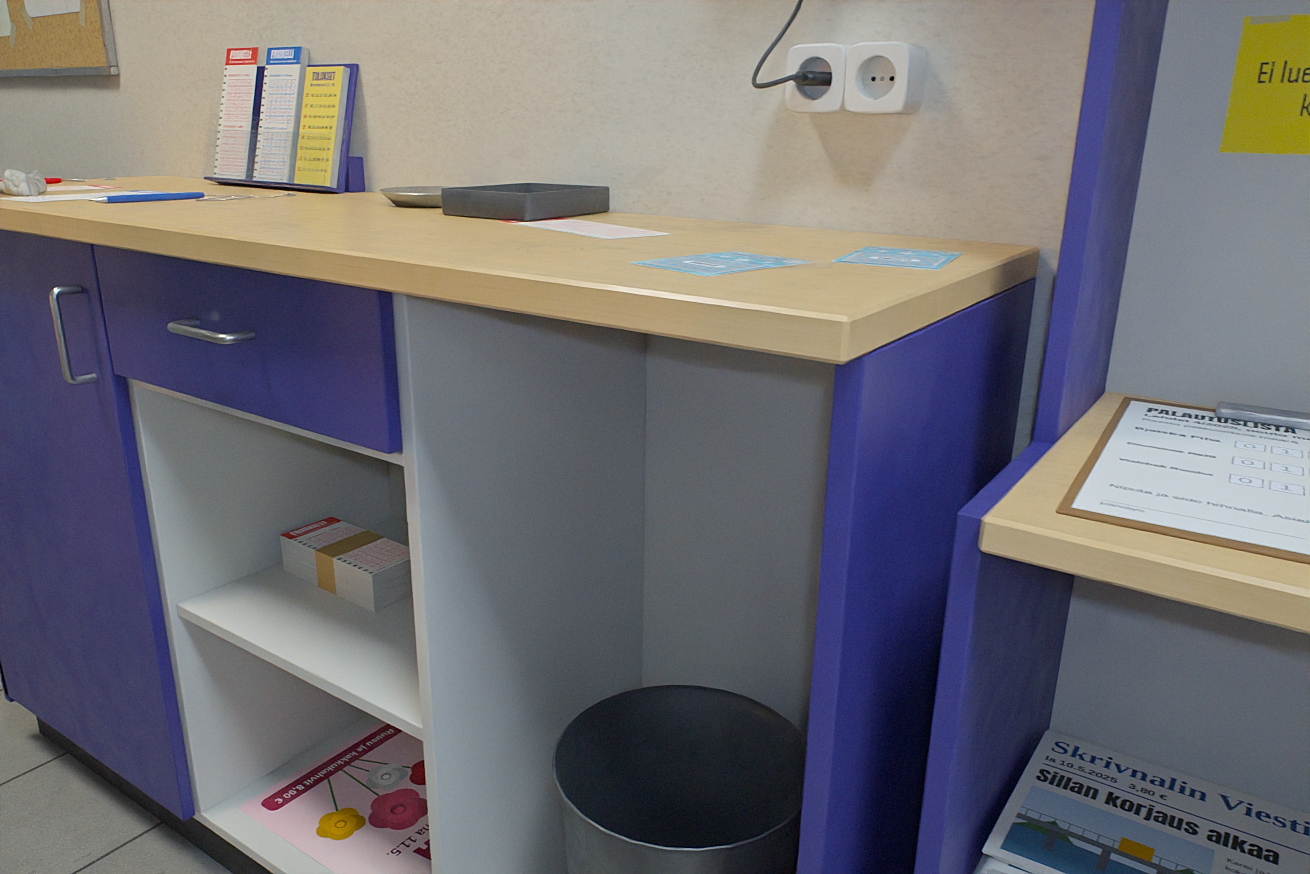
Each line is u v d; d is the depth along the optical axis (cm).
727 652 125.4
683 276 72.1
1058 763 89.3
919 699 87.5
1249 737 91.7
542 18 119.3
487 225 103.3
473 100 128.9
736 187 109.9
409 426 91.6
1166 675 94.6
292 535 137.8
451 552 98.7
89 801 157.4
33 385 131.2
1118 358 90.0
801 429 111.0
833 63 95.4
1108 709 98.7
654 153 115.0
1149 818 82.1
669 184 114.8
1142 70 77.3
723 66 107.1
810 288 67.8
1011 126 91.8
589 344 111.0
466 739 106.3
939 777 69.3
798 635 118.3
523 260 78.9
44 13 182.1
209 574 133.0
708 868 91.7
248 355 100.3
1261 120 79.3
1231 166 81.3
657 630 131.4
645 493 126.6
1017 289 88.6
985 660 70.8
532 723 115.8
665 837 120.5
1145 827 81.1
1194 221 83.8
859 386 62.1
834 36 99.3
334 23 140.2
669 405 120.9
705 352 115.9
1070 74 87.9
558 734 120.8
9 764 166.0
